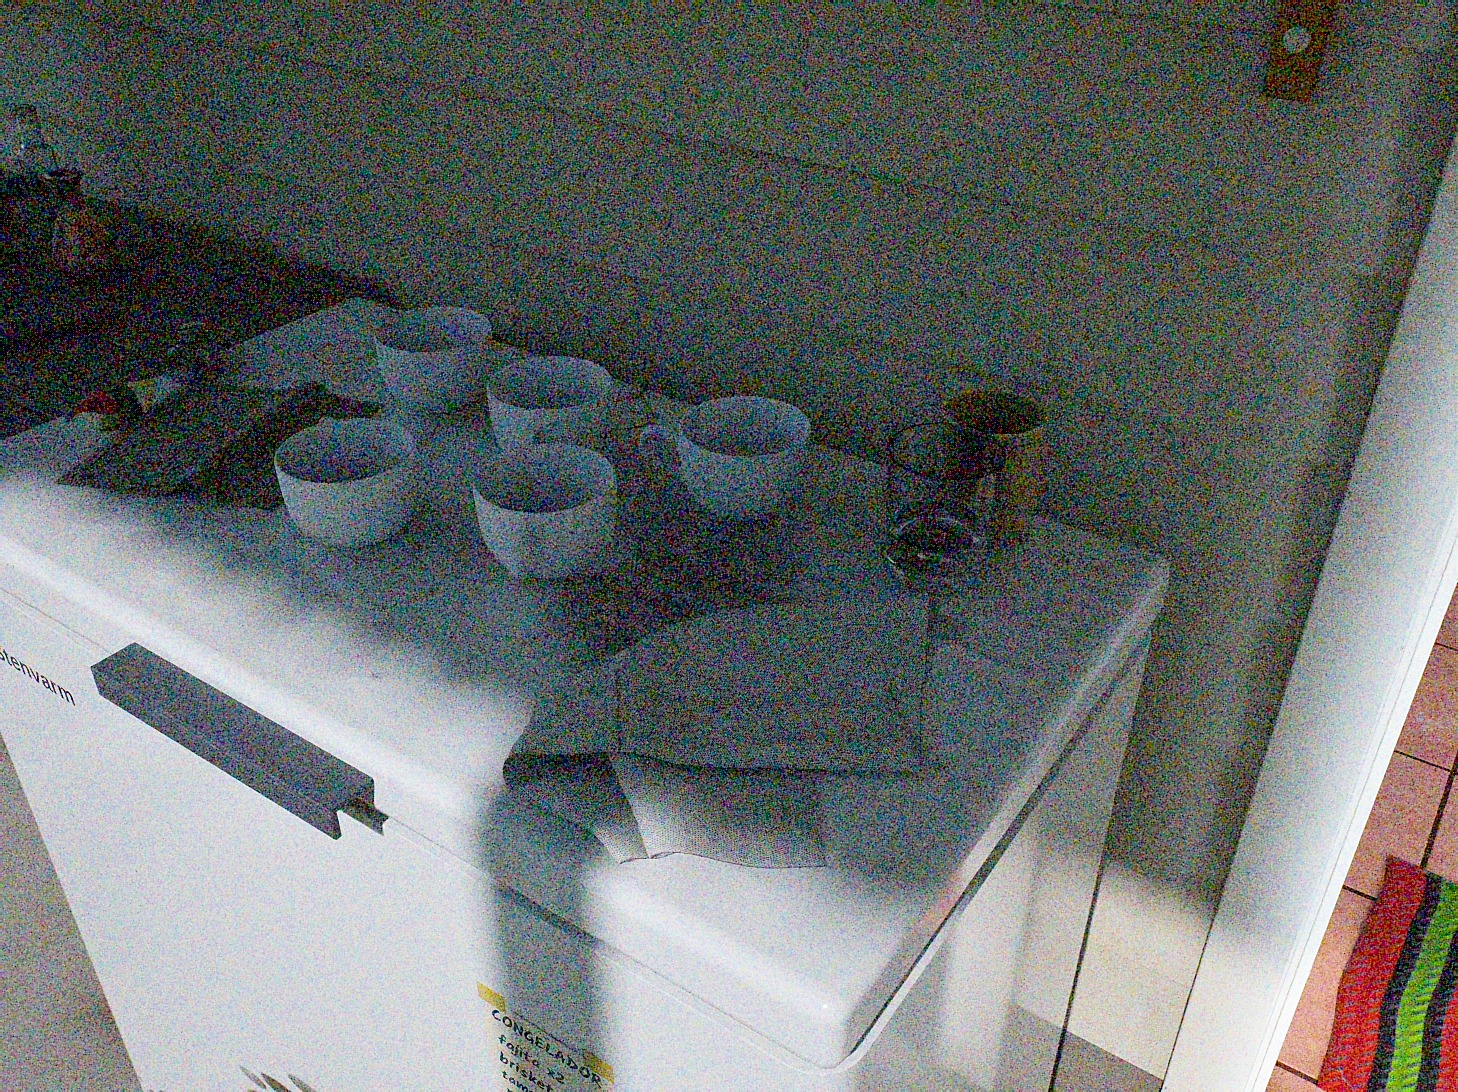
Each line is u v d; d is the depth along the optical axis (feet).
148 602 3.008
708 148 3.921
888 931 2.225
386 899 2.867
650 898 2.281
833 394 4.056
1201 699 3.783
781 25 3.587
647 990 2.398
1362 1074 5.114
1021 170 3.362
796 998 2.125
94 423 3.666
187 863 3.482
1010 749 2.605
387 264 5.001
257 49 4.840
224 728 2.733
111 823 3.687
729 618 2.842
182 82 5.220
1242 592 3.545
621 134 4.085
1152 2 2.995
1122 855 4.248
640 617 2.970
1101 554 3.201
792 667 2.784
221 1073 4.178
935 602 3.026
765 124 3.738
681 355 4.345
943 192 3.546
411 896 2.788
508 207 4.480
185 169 5.491
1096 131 3.215
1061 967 3.712
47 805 3.949
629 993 2.441
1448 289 2.860
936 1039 2.684
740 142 3.809
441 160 4.574
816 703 2.689
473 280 4.768
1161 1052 4.527
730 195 3.943
